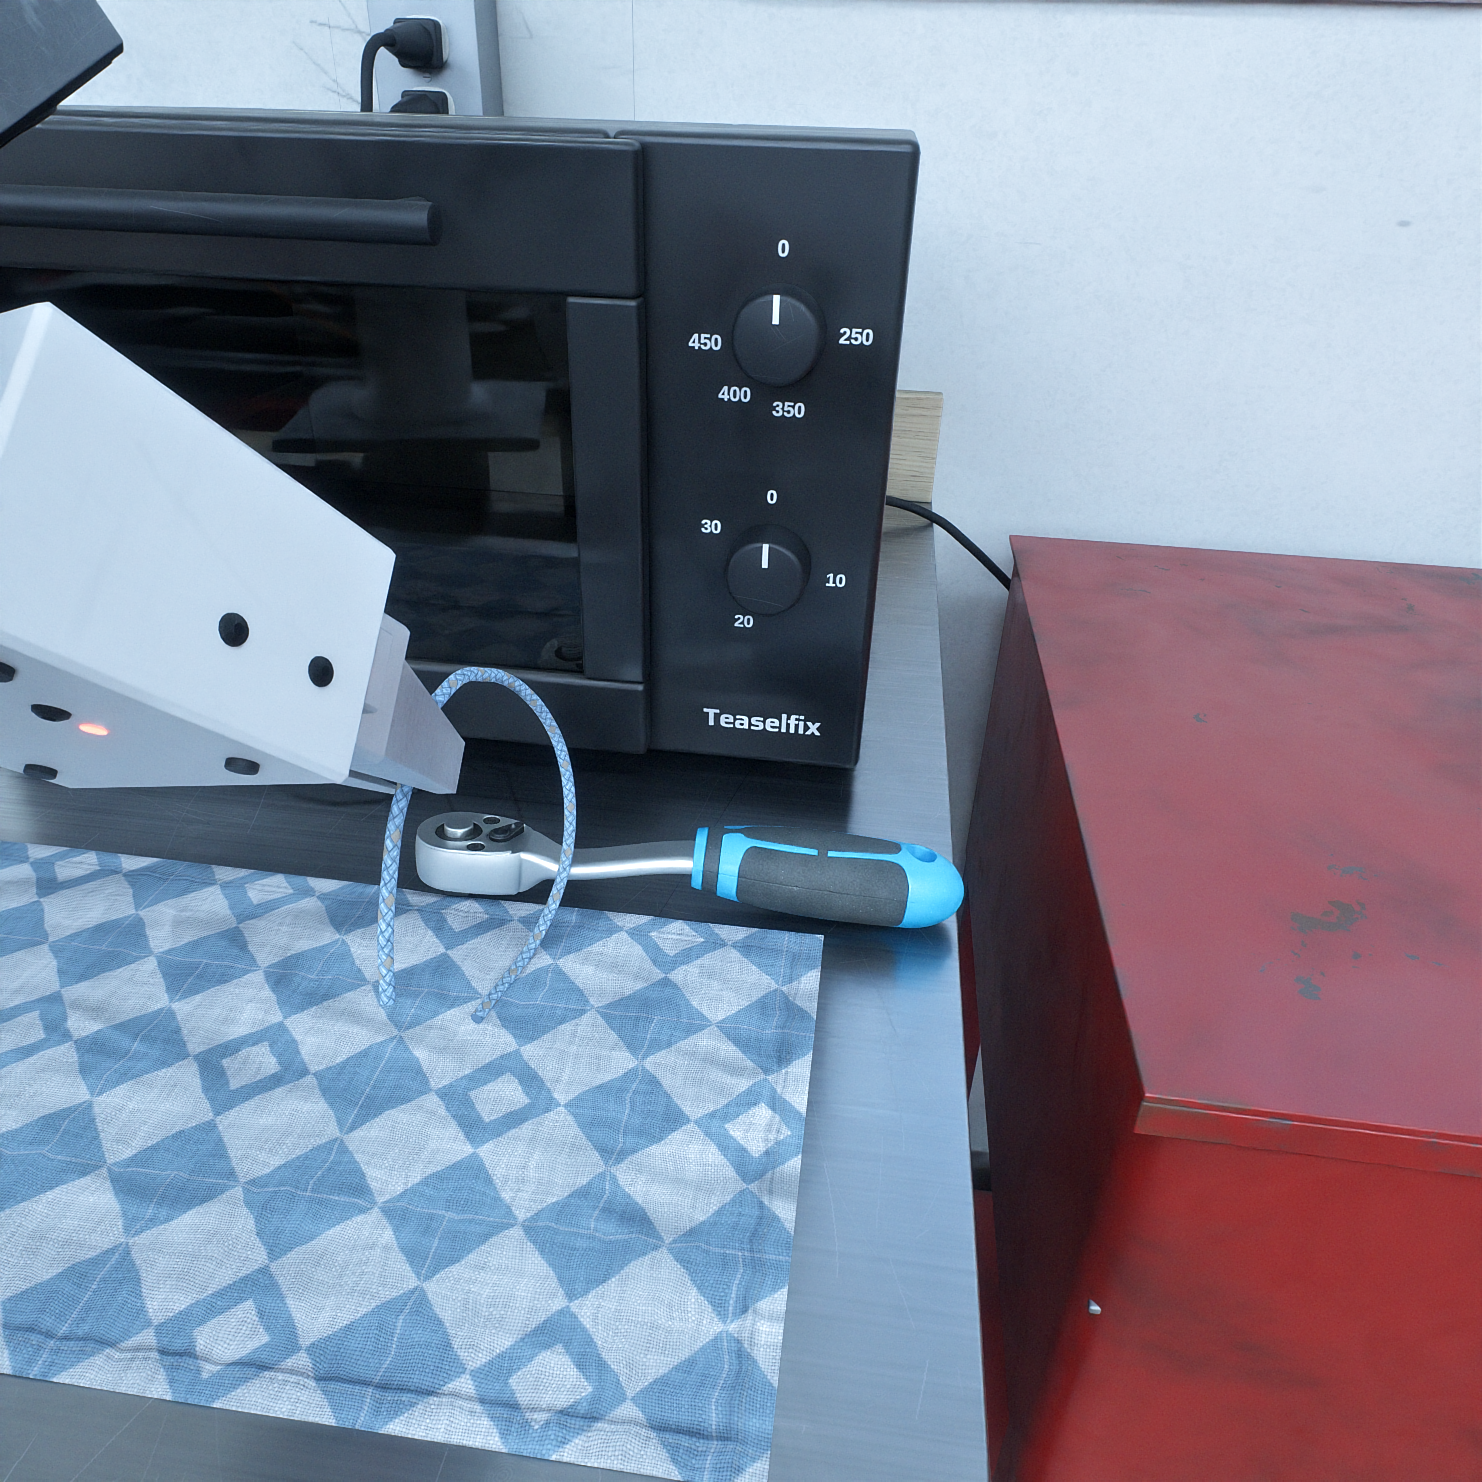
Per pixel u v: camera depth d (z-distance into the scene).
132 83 0.777
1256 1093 0.334
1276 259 0.732
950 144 0.725
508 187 0.349
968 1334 0.261
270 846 0.423
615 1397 0.245
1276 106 0.689
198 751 0.197
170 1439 0.236
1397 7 0.656
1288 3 0.662
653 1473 0.232
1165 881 0.427
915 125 0.722
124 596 0.166
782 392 0.383
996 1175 0.604
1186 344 0.766
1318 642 0.630
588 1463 0.233
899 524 0.781
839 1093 0.325
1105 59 0.689
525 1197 0.289
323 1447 0.235
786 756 0.458
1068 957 0.474
